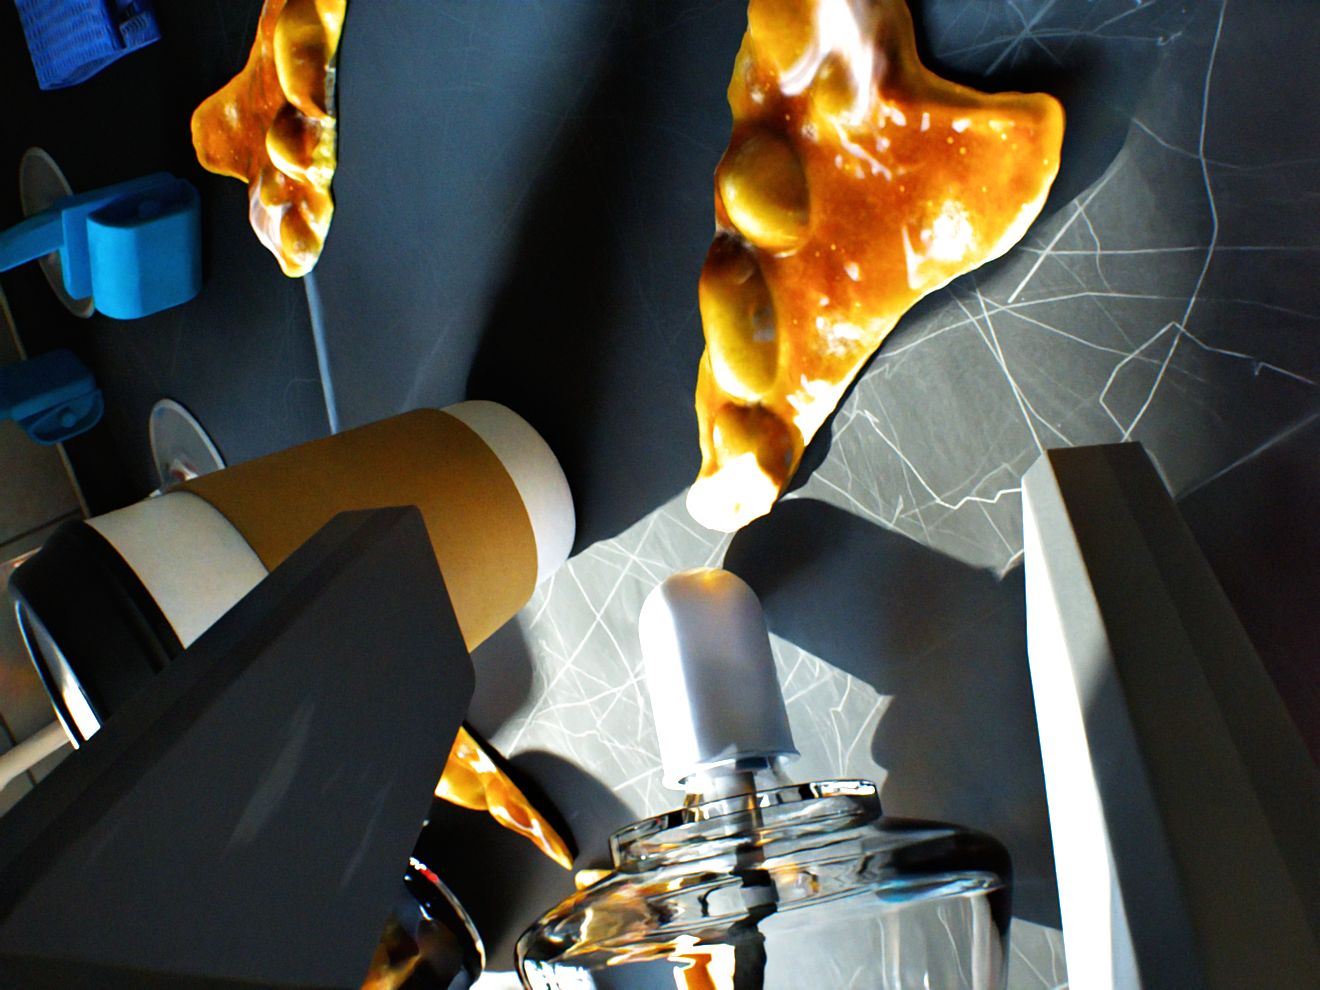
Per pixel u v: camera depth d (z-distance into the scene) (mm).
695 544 220
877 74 146
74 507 506
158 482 423
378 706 85
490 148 214
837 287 167
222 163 280
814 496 194
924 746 200
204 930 62
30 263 436
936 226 153
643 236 196
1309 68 116
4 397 404
